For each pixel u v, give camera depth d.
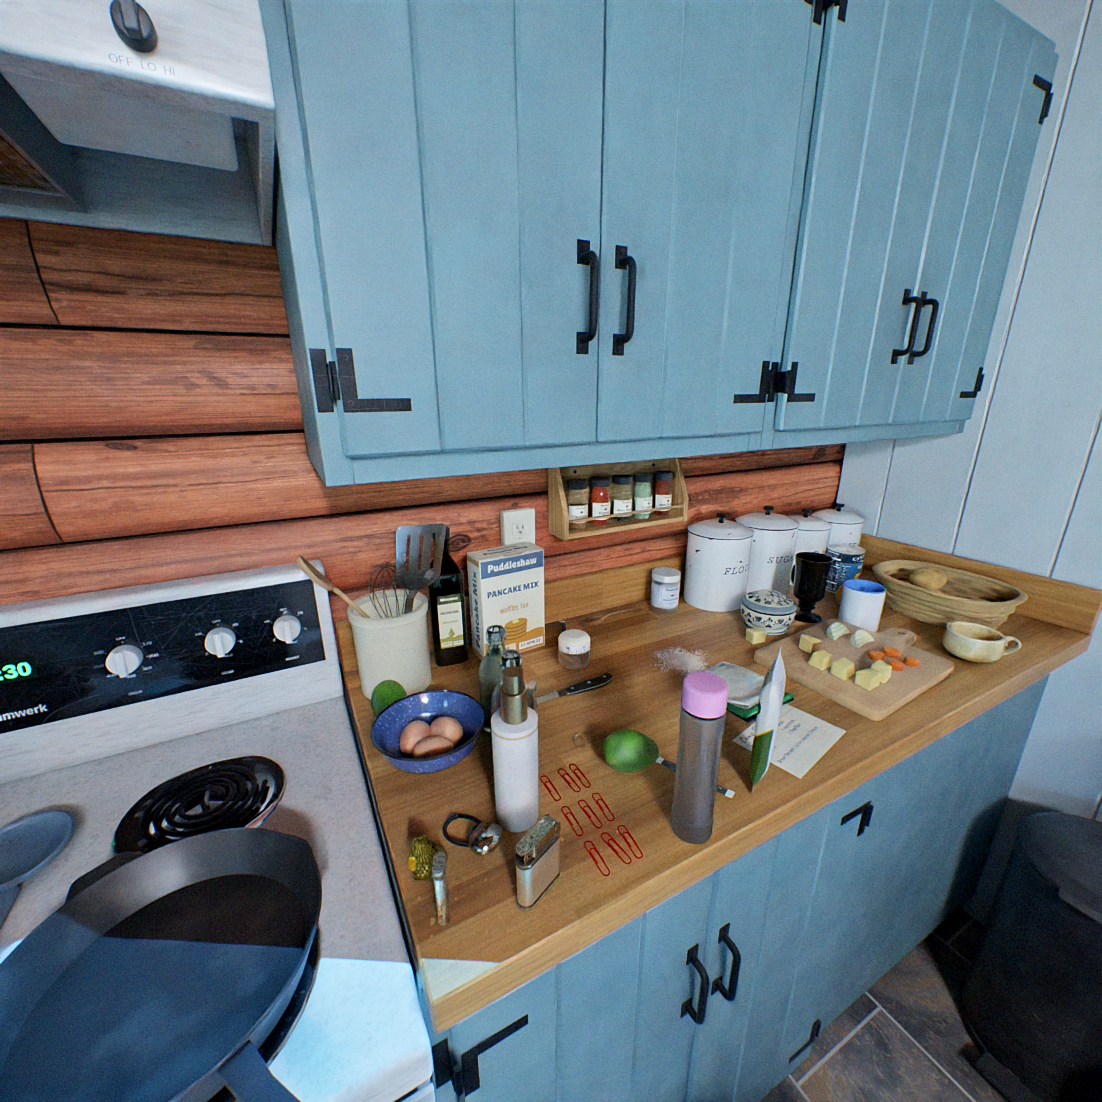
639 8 0.599
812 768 0.716
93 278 0.678
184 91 0.363
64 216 0.638
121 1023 0.425
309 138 0.487
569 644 0.956
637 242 0.679
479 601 0.961
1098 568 1.096
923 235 0.953
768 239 0.782
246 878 0.551
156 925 0.503
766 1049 0.913
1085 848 0.998
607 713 0.840
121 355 0.719
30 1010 0.434
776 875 0.744
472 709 0.779
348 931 0.514
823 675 0.911
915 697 0.873
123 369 0.719
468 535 1.041
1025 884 1.027
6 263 0.636
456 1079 0.518
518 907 0.525
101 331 0.726
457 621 0.964
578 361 0.685
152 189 0.669
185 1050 0.408
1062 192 1.058
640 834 0.611
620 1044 0.663
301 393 0.750
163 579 0.807
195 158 0.513
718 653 1.029
